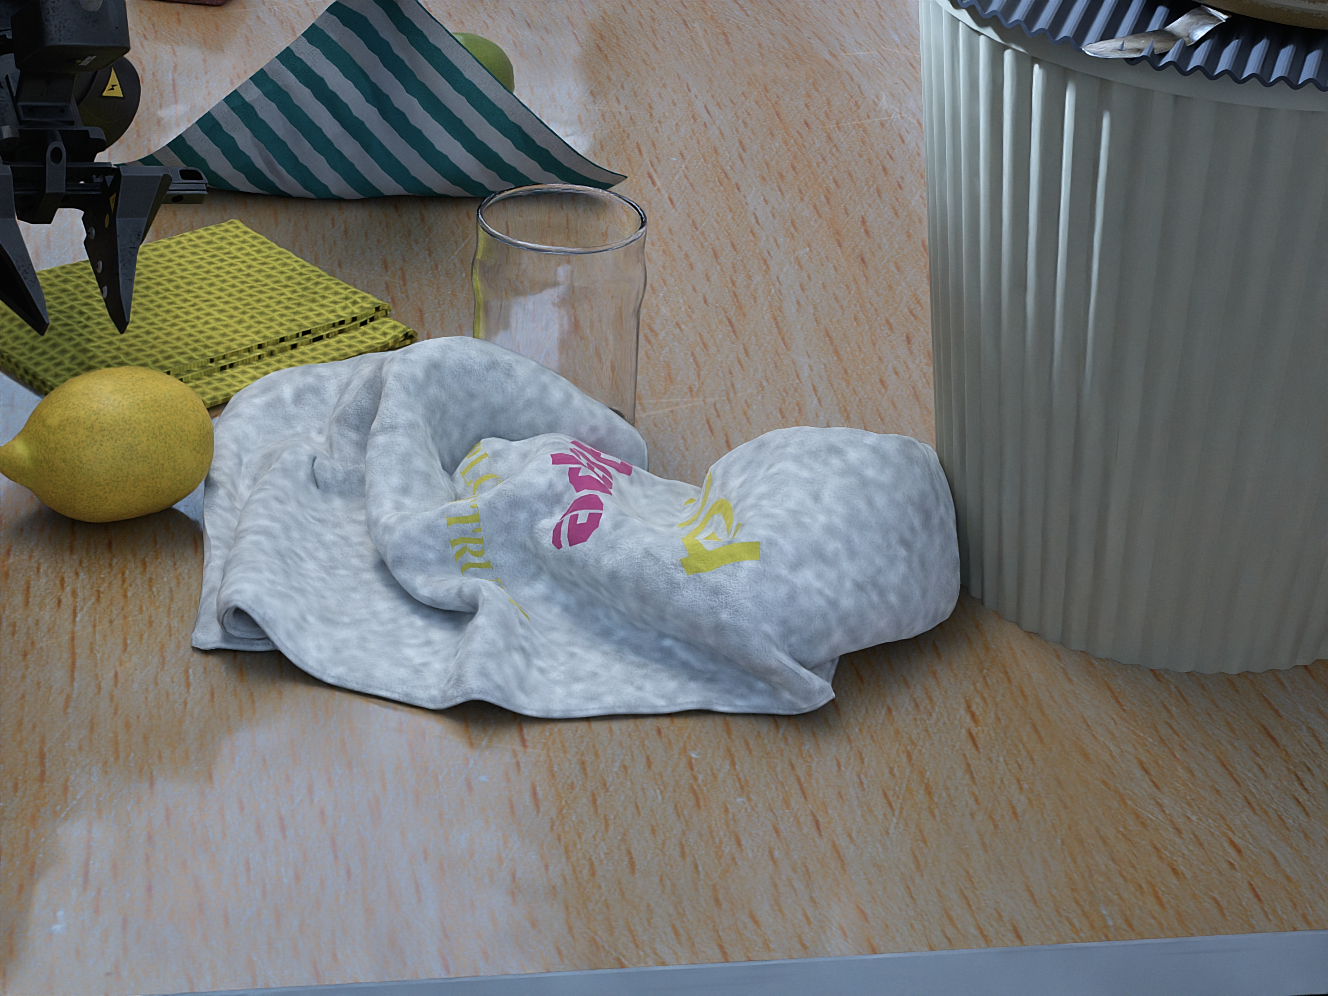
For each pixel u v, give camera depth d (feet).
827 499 4.851
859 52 7.256
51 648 4.805
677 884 4.369
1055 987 4.335
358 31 6.321
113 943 4.177
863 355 5.867
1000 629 5.025
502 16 7.321
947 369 5.000
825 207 6.461
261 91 6.281
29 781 4.493
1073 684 4.893
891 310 6.046
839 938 4.283
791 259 6.225
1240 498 4.758
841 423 5.620
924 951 4.273
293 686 4.753
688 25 7.343
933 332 5.078
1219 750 4.753
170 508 5.205
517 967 4.184
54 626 4.861
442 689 4.723
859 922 4.317
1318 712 4.865
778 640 4.736
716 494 5.004
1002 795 4.611
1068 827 4.549
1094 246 4.601
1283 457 4.720
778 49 7.241
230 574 4.836
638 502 5.119
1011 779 4.649
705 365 5.790
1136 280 4.592
